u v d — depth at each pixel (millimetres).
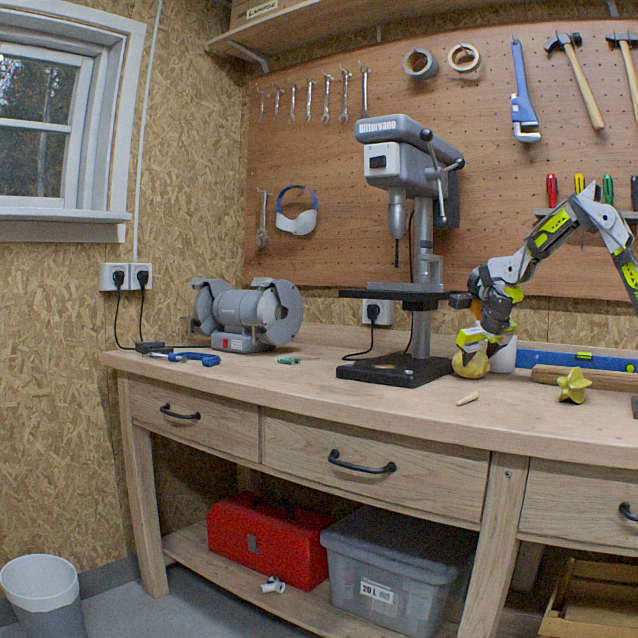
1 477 1210
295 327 1496
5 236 1190
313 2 1341
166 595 1549
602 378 1001
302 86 1675
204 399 1207
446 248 1412
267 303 1412
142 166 1566
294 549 1351
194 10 1622
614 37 954
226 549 1506
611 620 857
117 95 1440
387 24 1470
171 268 1717
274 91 1756
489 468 801
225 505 1545
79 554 1428
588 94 1049
